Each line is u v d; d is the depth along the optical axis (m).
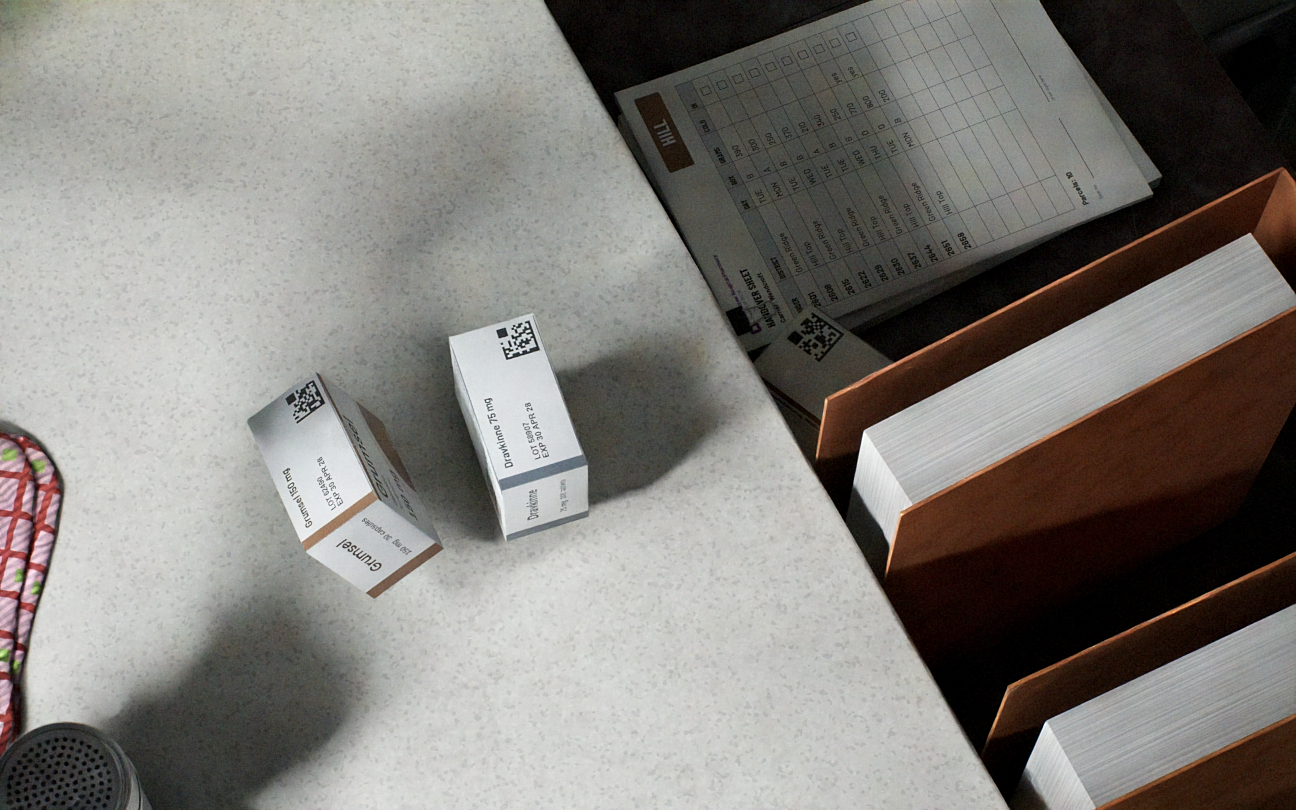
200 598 1.404
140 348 1.465
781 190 1.780
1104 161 1.791
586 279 1.486
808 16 1.859
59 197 1.505
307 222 1.500
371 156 1.518
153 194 1.506
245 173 1.513
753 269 1.754
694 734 1.375
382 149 1.520
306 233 1.497
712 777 1.366
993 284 1.771
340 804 1.358
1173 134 1.822
